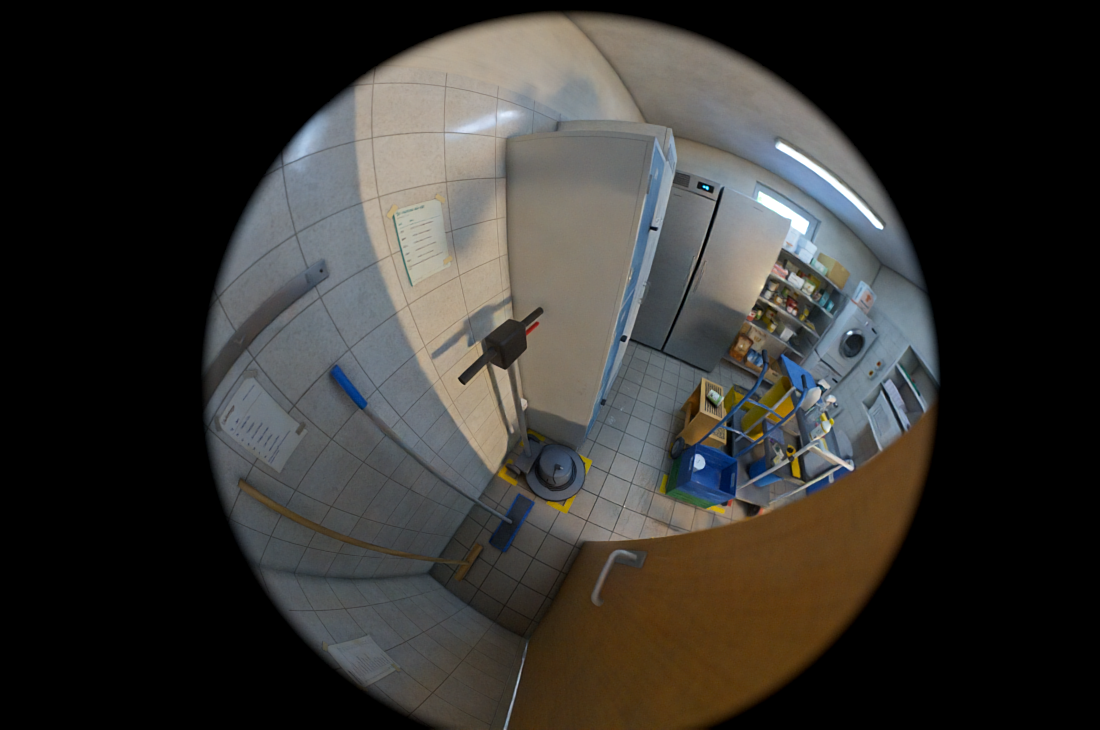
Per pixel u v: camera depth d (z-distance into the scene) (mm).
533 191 525
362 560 424
